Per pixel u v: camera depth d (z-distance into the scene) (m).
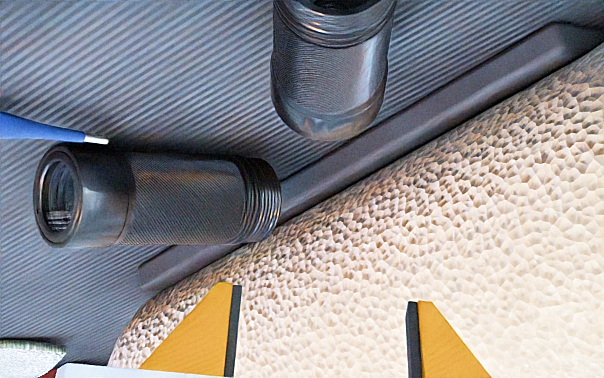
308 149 0.540
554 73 0.477
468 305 0.467
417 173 0.501
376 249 0.500
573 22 0.477
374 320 0.496
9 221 0.547
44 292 0.644
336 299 0.511
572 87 0.455
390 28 0.389
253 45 0.443
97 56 0.428
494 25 0.466
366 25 0.371
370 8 0.363
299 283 0.529
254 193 0.513
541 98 0.468
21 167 0.498
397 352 0.490
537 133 0.457
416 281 0.482
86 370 0.237
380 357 0.496
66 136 0.459
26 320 0.681
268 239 0.572
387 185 0.515
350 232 0.517
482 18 0.459
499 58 0.485
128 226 0.485
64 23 0.404
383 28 0.380
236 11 0.418
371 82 0.409
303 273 0.529
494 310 0.460
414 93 0.508
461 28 0.463
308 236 0.539
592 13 0.473
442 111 0.503
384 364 0.496
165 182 0.491
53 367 0.779
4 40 0.406
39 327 0.697
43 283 0.631
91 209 0.473
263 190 0.517
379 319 0.495
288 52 0.392
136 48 0.428
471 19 0.458
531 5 0.457
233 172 0.511
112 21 0.408
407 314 0.302
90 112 0.466
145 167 0.490
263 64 0.458
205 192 0.500
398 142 0.519
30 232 0.564
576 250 0.436
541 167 0.448
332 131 0.429
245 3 0.415
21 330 0.696
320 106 0.415
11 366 0.726
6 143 0.476
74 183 0.475
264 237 0.526
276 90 0.424
